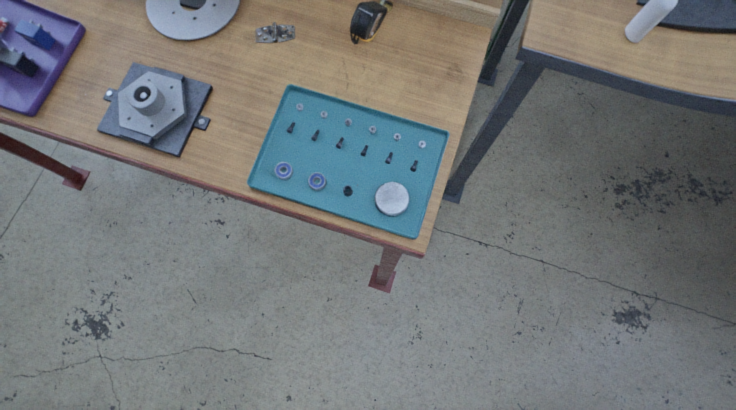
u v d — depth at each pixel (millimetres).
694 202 1605
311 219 657
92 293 1516
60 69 716
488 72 1692
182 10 741
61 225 1582
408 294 1515
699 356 1461
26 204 1603
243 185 669
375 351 1465
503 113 994
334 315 1496
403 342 1473
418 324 1488
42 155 1427
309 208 660
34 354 1463
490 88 1731
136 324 1489
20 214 1593
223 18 736
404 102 707
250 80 718
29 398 1428
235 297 1513
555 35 741
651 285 1524
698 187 1621
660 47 735
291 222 1585
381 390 1433
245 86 715
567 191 1616
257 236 1571
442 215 1592
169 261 1547
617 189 1618
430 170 673
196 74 721
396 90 713
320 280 1528
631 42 738
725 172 1636
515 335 1480
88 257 1550
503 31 1462
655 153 1657
